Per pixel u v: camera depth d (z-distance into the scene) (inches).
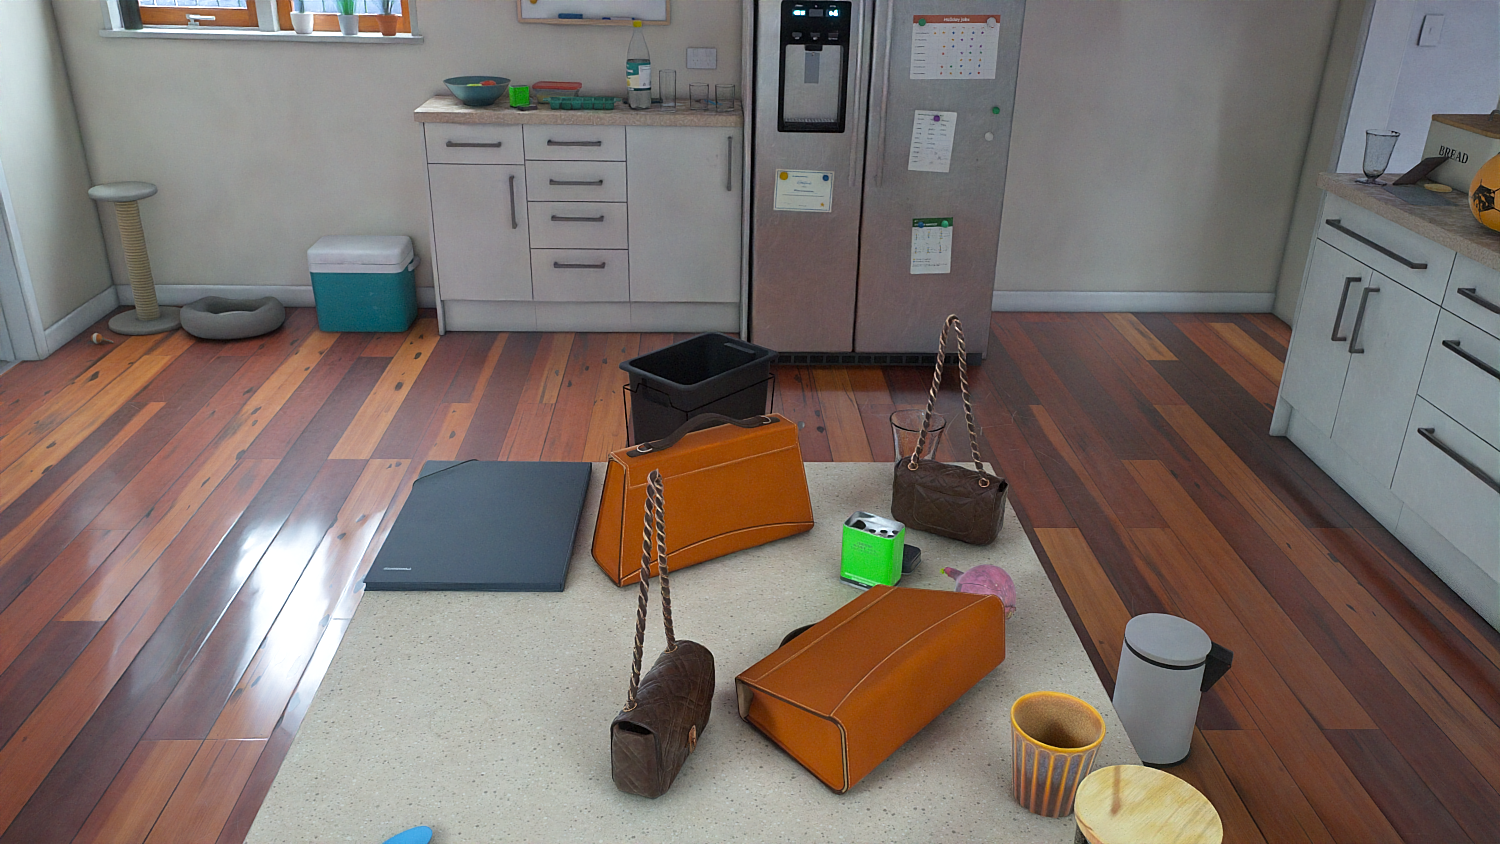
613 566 56.08
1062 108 190.52
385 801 42.55
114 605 116.32
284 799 42.57
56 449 147.68
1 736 98.46
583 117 173.62
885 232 168.20
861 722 42.55
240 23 184.45
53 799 91.86
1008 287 202.84
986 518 58.82
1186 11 185.04
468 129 174.50
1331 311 143.44
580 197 179.32
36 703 102.42
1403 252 129.00
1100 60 187.62
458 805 42.42
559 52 184.01
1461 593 122.23
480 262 182.96
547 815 42.04
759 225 167.08
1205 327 198.31
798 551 59.20
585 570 57.16
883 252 169.42
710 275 185.21
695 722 44.32
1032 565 58.41
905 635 47.41
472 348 182.72
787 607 54.54
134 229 182.82
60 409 158.75
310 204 192.43
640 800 42.81
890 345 175.43
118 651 109.44
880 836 41.42
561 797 42.88
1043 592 56.16
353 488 139.63
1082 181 195.62
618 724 41.63
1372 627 117.06
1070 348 187.86
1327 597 121.92
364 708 47.31
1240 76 189.52
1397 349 130.00
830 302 172.27
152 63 182.55
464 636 51.95
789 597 55.32
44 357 175.22
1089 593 121.64
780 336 174.18
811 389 170.26
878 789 43.58
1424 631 116.63
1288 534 133.88
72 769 94.95
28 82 172.23
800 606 54.64
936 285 171.80
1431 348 124.05
